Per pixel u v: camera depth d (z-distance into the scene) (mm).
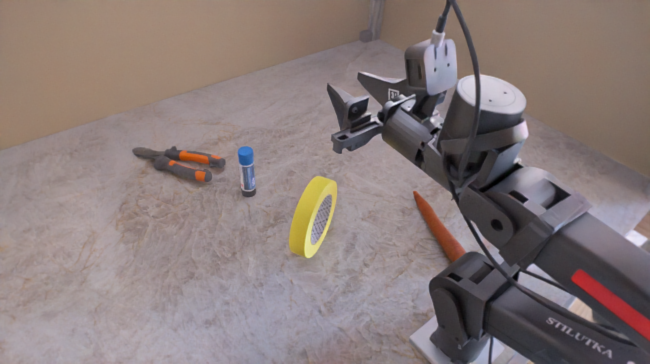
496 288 455
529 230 368
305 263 662
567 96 932
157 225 703
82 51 820
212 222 714
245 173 726
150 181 780
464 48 1085
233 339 564
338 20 1193
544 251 371
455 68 426
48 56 787
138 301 597
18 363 523
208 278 632
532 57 958
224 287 622
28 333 553
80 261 641
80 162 808
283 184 793
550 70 938
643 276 330
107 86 887
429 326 581
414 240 709
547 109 979
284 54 1138
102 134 876
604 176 862
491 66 1046
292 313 597
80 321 570
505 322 442
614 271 332
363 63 1173
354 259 673
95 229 689
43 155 818
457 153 394
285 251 677
